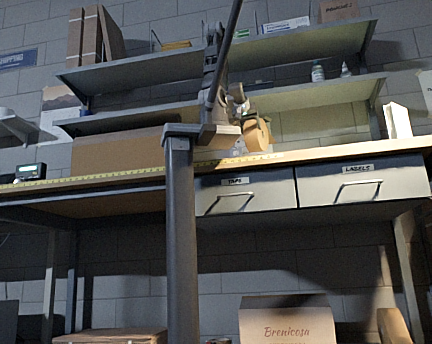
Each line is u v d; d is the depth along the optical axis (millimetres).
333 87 1788
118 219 2018
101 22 2118
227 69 1493
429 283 1645
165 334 1570
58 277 2111
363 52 1942
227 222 1421
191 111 1970
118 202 1701
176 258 1057
